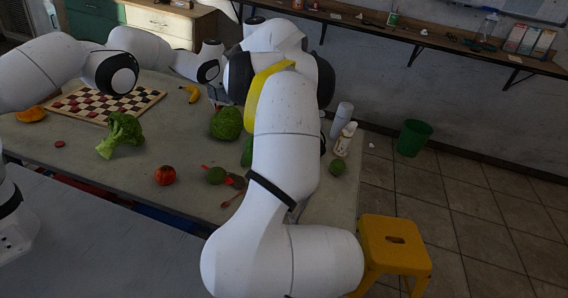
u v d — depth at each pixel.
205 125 1.352
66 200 0.908
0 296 0.681
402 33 2.216
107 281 0.741
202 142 1.254
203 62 1.110
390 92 2.724
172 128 1.299
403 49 2.505
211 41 1.144
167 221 1.270
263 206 0.441
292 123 0.456
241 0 2.312
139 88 1.481
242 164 1.152
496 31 2.259
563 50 2.204
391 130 2.904
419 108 2.726
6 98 0.632
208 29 2.702
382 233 1.390
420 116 2.762
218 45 1.136
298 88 0.471
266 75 0.503
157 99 1.444
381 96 2.767
